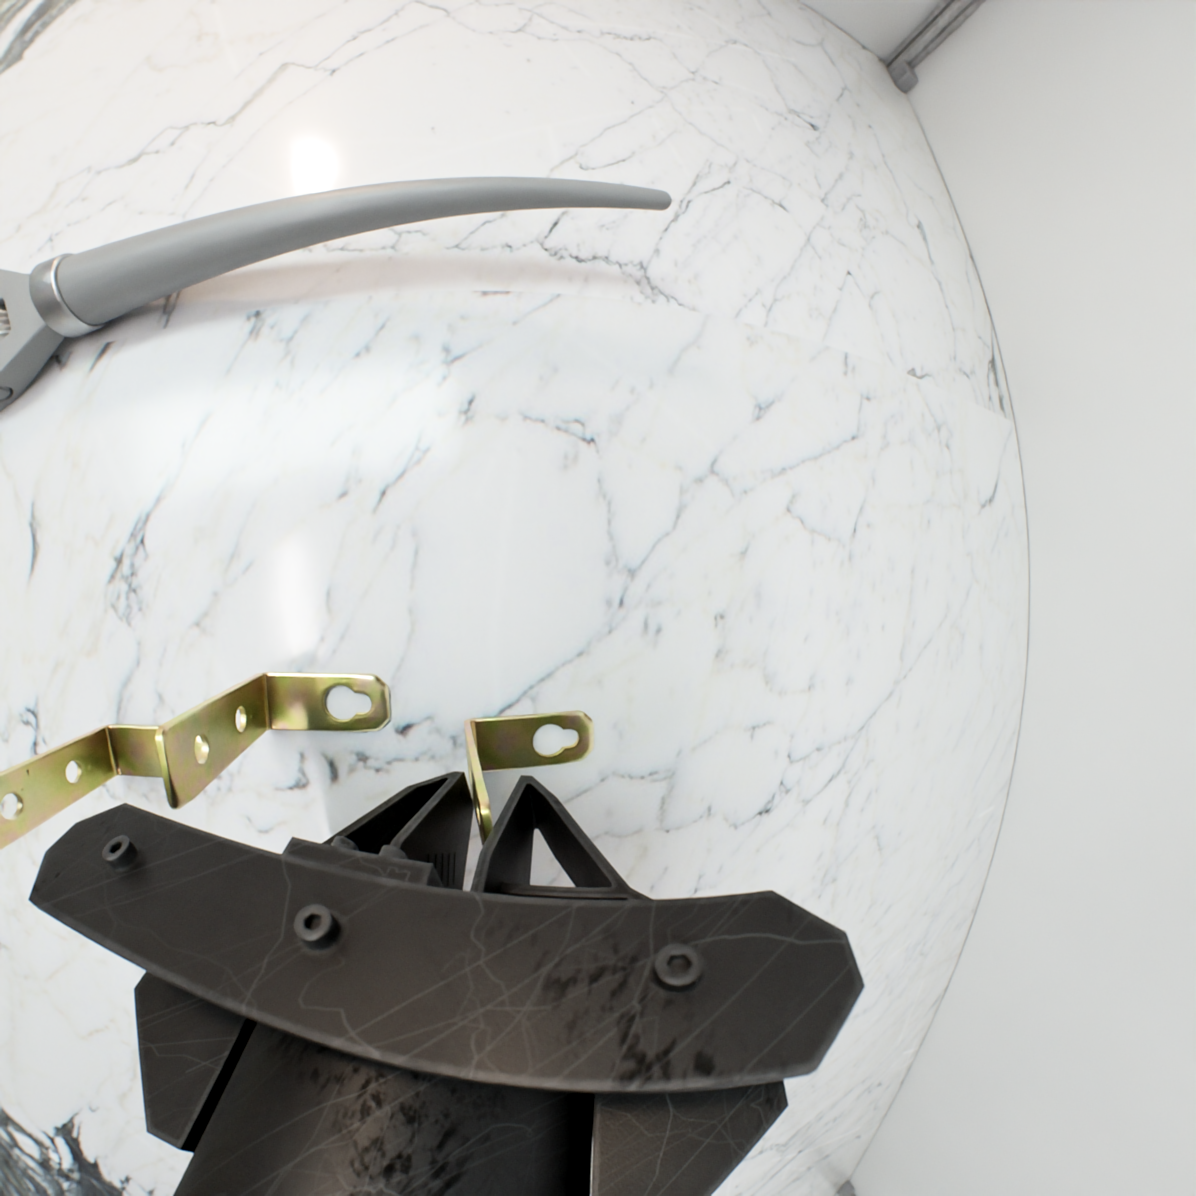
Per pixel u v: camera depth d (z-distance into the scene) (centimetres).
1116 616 20.5
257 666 11.4
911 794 22.5
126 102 6.7
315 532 11.8
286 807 11.8
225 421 10.4
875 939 23.6
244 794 11.3
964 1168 23.5
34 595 8.2
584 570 14.7
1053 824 24.9
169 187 8.1
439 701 13.4
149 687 10.0
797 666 18.0
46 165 6.1
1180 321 12.7
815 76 17.9
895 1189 30.7
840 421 18.3
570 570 14.5
